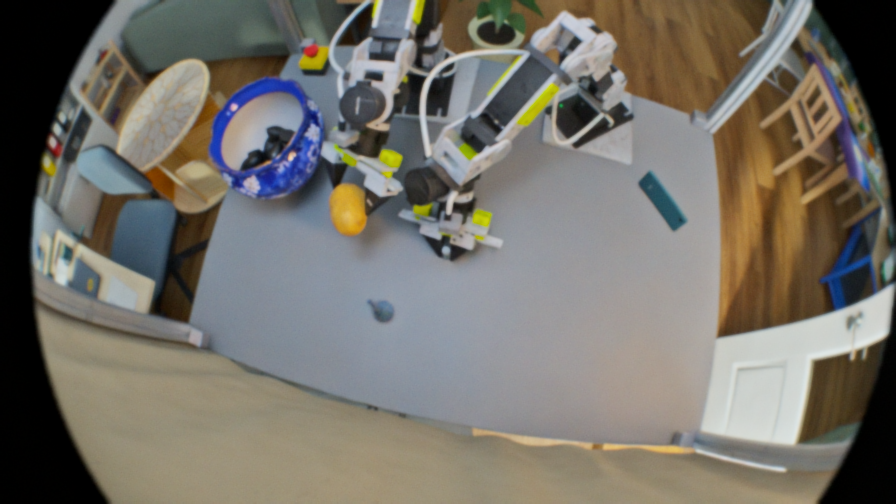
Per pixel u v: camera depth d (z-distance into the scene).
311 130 0.723
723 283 1.718
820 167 1.957
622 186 0.885
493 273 0.829
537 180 0.884
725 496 0.326
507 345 0.792
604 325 0.803
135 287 0.953
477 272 0.829
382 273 0.826
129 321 0.530
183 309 1.648
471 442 0.673
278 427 0.421
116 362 0.345
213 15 1.463
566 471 0.526
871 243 1.723
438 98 0.909
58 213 1.284
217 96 1.530
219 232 0.845
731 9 2.380
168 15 1.350
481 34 1.784
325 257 0.833
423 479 0.400
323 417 0.564
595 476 0.485
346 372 0.773
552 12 2.150
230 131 0.763
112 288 0.945
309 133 0.719
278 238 0.843
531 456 0.625
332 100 0.937
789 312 1.676
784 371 1.043
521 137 0.912
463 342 0.793
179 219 1.662
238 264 0.826
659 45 2.119
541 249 0.843
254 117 0.806
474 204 0.711
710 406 1.504
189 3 1.311
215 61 2.067
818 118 1.538
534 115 0.588
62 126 1.006
